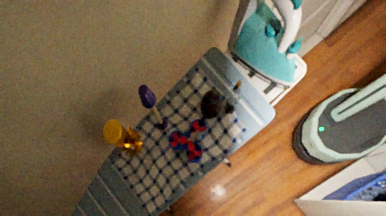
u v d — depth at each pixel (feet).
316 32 3.535
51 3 0.778
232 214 4.267
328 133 2.989
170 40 1.329
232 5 1.424
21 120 1.121
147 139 1.639
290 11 0.970
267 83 1.409
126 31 1.076
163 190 1.643
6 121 1.069
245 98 1.405
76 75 1.105
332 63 3.527
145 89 1.049
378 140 2.831
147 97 1.081
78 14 0.867
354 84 3.469
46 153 1.483
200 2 1.225
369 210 2.181
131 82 1.426
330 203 2.786
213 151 1.499
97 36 0.999
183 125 1.542
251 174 4.082
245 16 1.155
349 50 3.442
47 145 1.419
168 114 1.569
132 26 1.074
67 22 0.866
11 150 1.253
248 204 4.155
